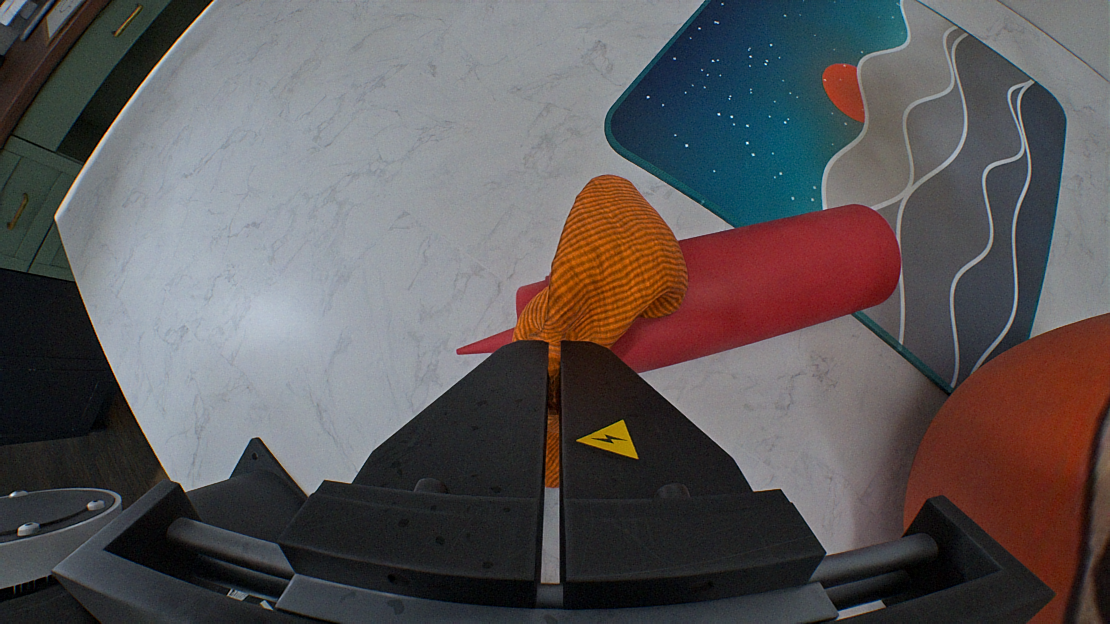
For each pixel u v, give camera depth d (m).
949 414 0.113
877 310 0.163
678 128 0.194
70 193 0.273
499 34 0.226
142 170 0.255
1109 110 0.167
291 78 0.245
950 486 0.094
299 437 0.187
